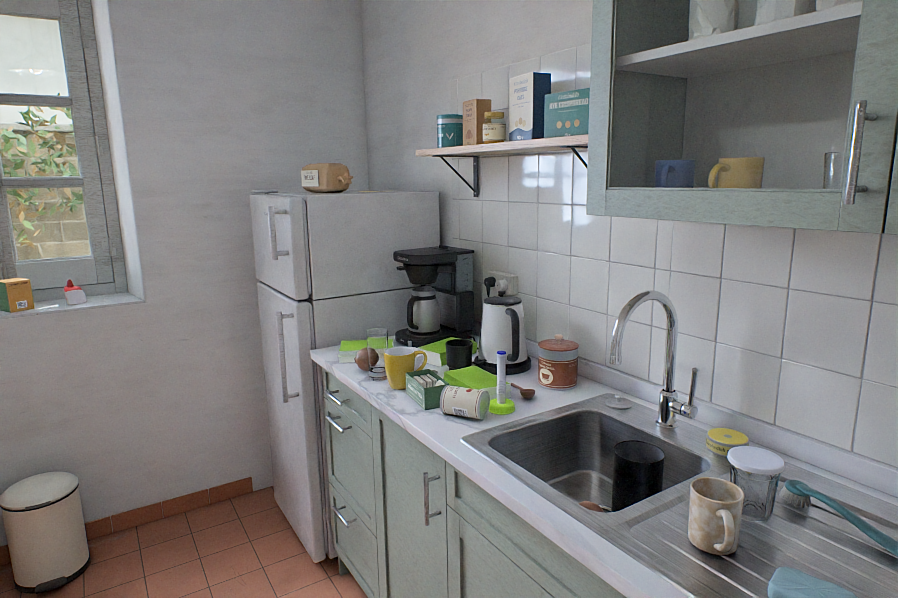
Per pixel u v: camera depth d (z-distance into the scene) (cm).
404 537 164.0
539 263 186.5
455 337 208.9
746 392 131.4
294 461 229.6
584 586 100.9
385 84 262.2
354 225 209.6
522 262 193.8
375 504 178.1
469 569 134.6
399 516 165.2
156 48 231.8
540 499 108.3
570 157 169.2
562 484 144.7
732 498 95.2
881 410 108.9
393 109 258.6
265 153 261.0
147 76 231.7
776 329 123.9
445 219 232.6
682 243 140.9
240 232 260.7
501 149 164.3
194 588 217.0
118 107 230.7
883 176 78.4
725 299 133.1
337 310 211.4
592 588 99.2
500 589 124.2
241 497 278.5
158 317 248.2
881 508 103.3
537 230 185.6
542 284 186.5
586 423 149.5
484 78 199.2
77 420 238.1
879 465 108.9
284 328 218.7
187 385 259.1
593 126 120.7
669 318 132.7
